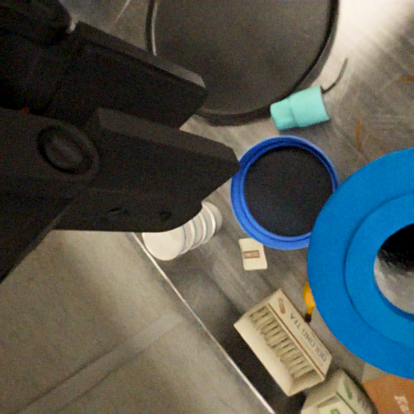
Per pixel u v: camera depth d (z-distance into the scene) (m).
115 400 0.415
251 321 0.584
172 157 0.072
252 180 0.587
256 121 0.571
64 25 0.068
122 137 0.061
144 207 0.072
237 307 0.644
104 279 0.538
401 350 0.171
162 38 0.625
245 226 0.585
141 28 0.650
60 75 0.074
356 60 0.482
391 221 0.163
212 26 0.574
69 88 0.075
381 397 0.430
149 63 0.080
